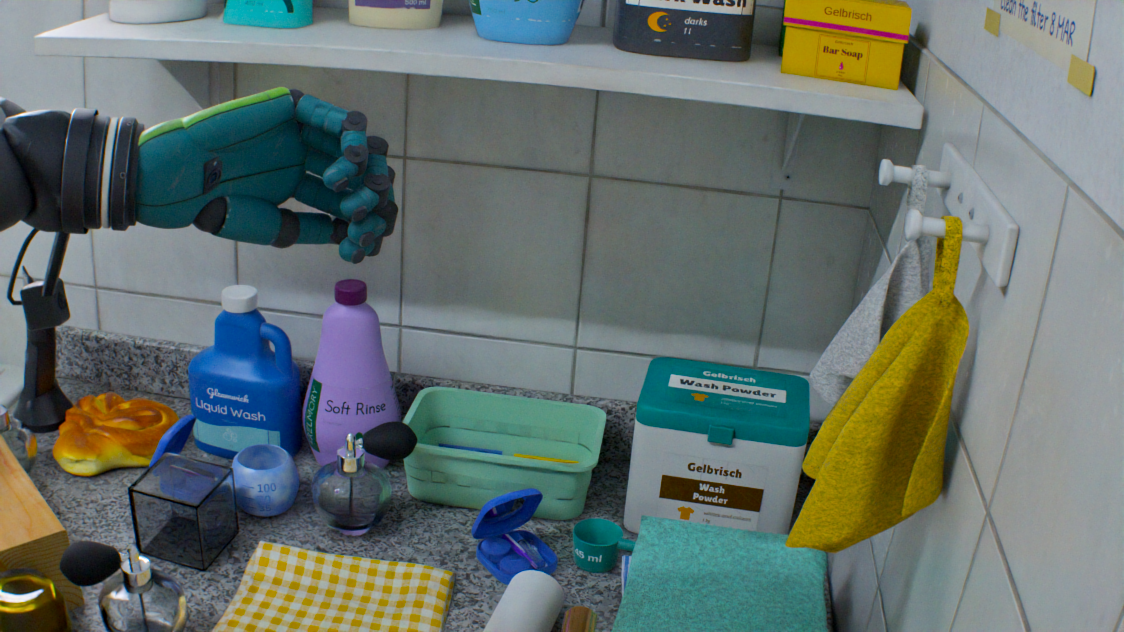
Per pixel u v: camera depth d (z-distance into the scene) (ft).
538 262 4.022
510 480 3.734
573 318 4.088
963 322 2.231
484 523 3.577
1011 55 2.226
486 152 3.889
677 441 3.594
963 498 2.195
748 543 3.091
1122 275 1.489
